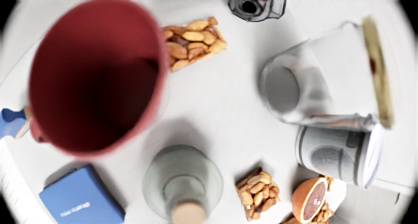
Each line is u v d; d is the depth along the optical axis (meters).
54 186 0.102
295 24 0.197
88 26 0.066
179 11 0.154
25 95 0.104
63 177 0.110
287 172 0.190
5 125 0.060
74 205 0.108
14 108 0.096
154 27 0.058
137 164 0.145
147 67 0.144
